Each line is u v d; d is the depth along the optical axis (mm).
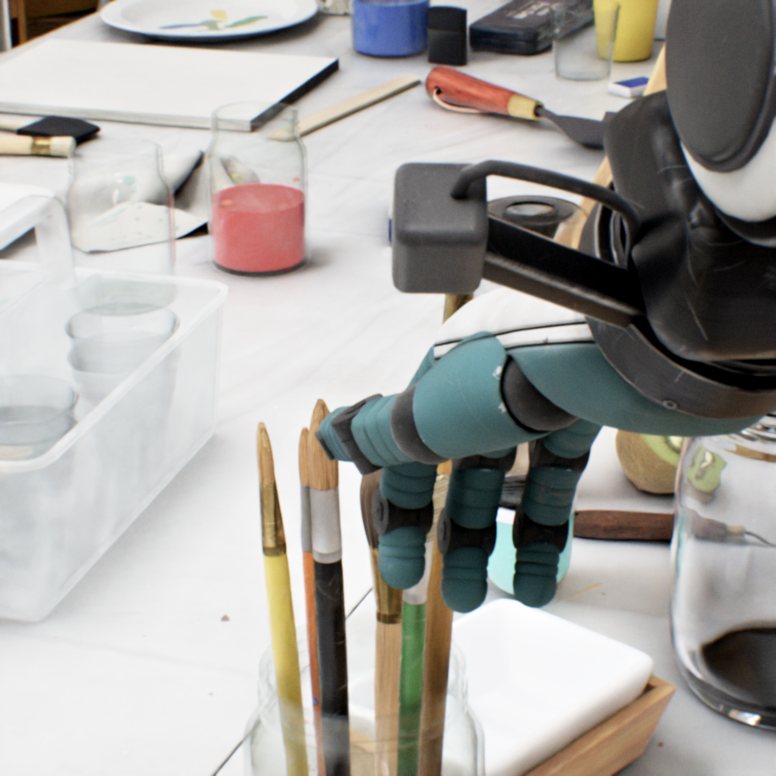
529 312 495
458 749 852
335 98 1892
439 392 526
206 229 1552
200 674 959
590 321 467
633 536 1071
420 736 733
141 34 2134
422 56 2032
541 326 489
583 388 482
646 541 1076
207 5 2234
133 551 1073
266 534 691
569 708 834
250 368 1299
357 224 1558
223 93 1872
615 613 1006
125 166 1662
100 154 1737
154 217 1540
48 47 2042
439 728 729
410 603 678
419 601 678
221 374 1291
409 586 612
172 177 1576
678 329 424
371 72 1978
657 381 453
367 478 717
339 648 683
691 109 391
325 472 653
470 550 617
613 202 415
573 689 888
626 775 877
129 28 2082
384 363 1304
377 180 1660
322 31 2135
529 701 884
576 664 889
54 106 1841
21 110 1853
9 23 4979
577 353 477
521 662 907
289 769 729
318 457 651
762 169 376
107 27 2165
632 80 1906
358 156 1721
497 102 1800
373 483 715
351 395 1258
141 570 1053
